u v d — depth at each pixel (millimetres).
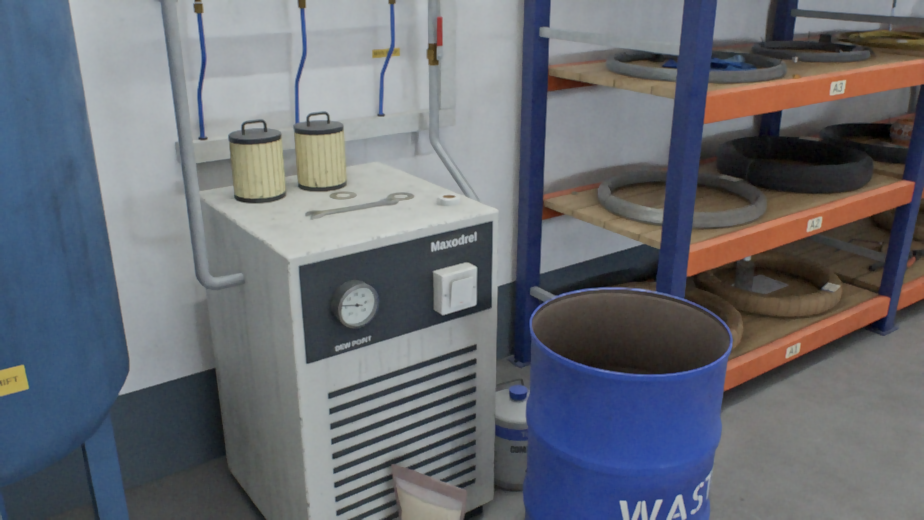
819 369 2678
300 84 2027
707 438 1540
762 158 2982
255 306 1646
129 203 1871
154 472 2115
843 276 3071
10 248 1165
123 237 1886
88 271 1312
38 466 1313
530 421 1631
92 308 1329
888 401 2492
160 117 1853
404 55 2175
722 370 1512
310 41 2009
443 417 1793
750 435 2319
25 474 1304
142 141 1846
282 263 1474
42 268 1215
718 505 2031
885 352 2790
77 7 1689
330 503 1682
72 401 1305
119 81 1779
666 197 2041
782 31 2990
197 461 2180
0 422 1215
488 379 1845
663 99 2827
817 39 3086
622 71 2245
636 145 2818
